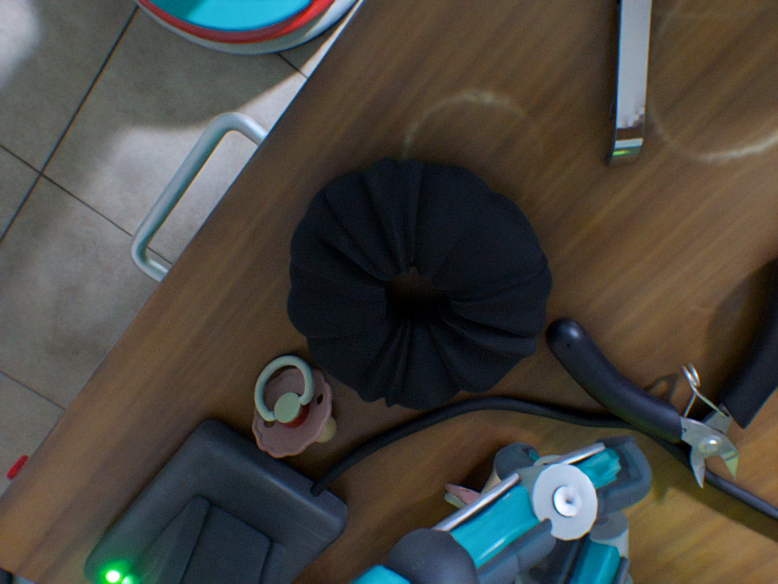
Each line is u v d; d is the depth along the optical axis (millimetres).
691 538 341
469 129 256
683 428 301
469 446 323
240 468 308
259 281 289
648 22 229
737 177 260
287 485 316
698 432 301
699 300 284
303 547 327
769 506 324
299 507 317
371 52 245
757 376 282
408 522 346
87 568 342
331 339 263
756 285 279
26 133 1052
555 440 319
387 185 234
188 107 1022
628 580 119
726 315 286
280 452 285
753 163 258
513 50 243
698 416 309
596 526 111
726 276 278
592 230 272
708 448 302
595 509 100
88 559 344
